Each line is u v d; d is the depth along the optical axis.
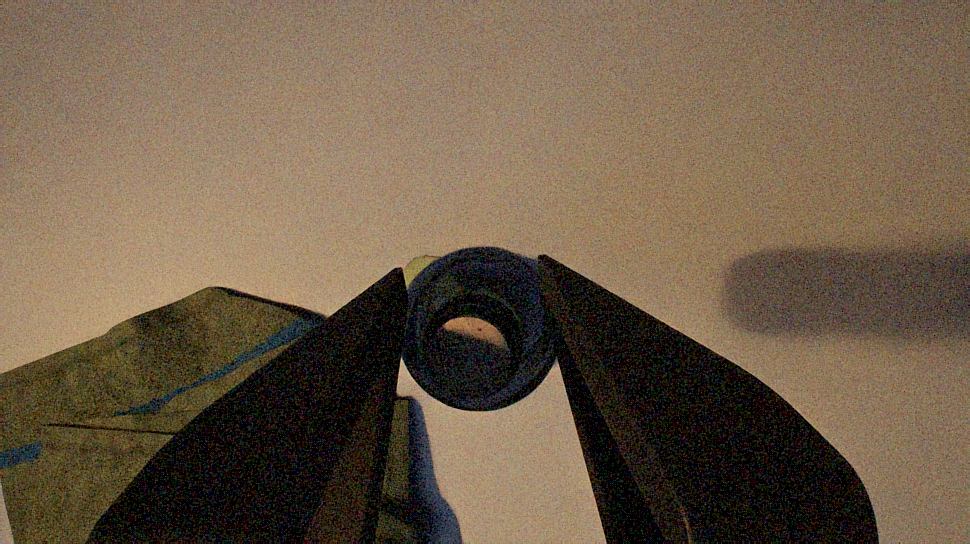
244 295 0.342
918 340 0.271
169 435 0.312
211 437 0.079
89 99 0.373
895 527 0.267
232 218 0.346
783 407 0.075
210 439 0.079
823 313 0.280
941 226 0.272
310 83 0.342
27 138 0.381
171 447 0.078
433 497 0.311
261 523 0.065
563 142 0.310
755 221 0.288
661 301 0.295
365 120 0.334
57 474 0.330
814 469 0.065
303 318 0.324
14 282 0.375
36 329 0.369
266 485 0.071
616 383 0.084
